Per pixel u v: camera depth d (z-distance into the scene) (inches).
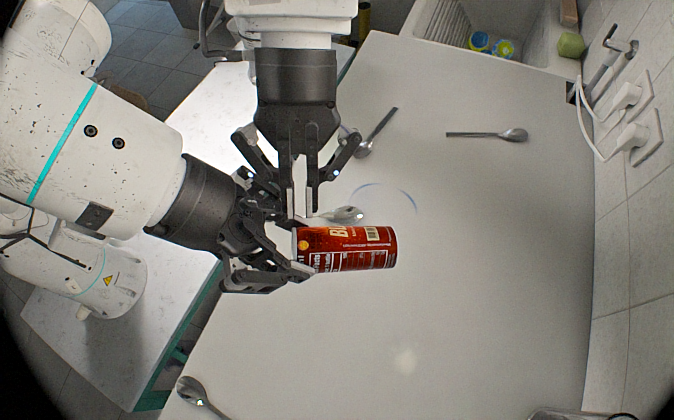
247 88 37.72
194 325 53.66
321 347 20.69
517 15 52.82
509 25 54.73
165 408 18.57
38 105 6.53
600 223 24.21
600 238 23.57
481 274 23.05
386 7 79.68
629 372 15.64
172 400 18.84
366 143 28.94
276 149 12.66
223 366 20.02
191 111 35.99
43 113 6.61
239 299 22.26
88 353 22.96
